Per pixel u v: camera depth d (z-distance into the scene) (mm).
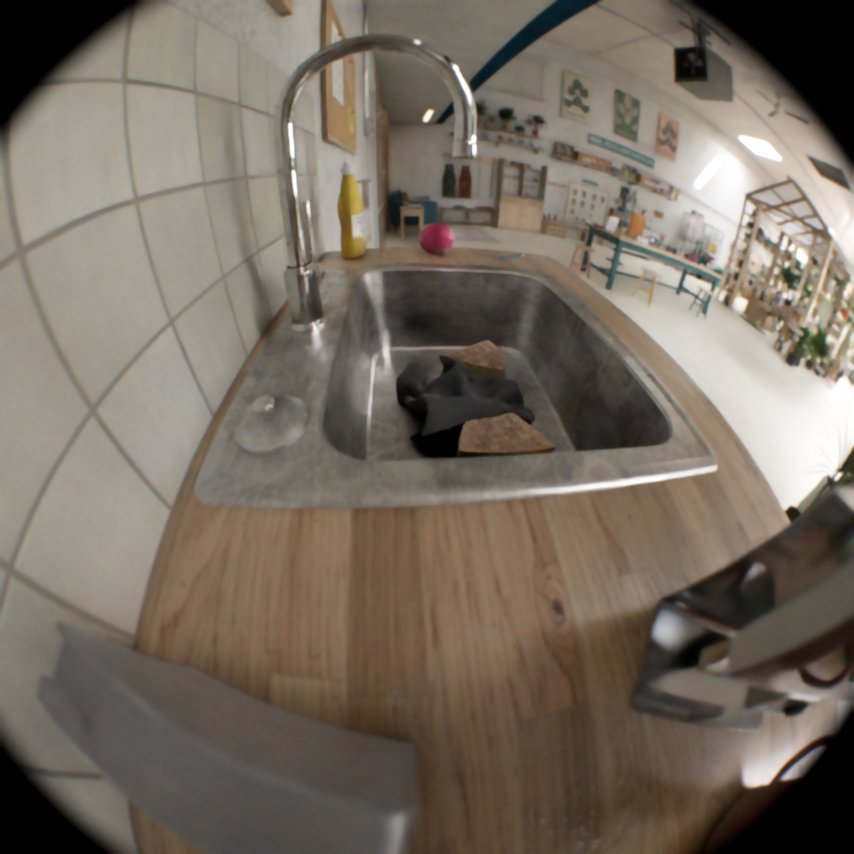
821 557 53
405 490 208
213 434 248
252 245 310
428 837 64
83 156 53
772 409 1803
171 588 151
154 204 134
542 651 136
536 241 5294
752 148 2379
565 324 474
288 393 282
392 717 115
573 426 466
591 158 4586
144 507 159
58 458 90
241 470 218
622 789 66
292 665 131
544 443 371
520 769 90
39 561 66
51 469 84
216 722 56
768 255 5154
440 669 133
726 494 196
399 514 200
